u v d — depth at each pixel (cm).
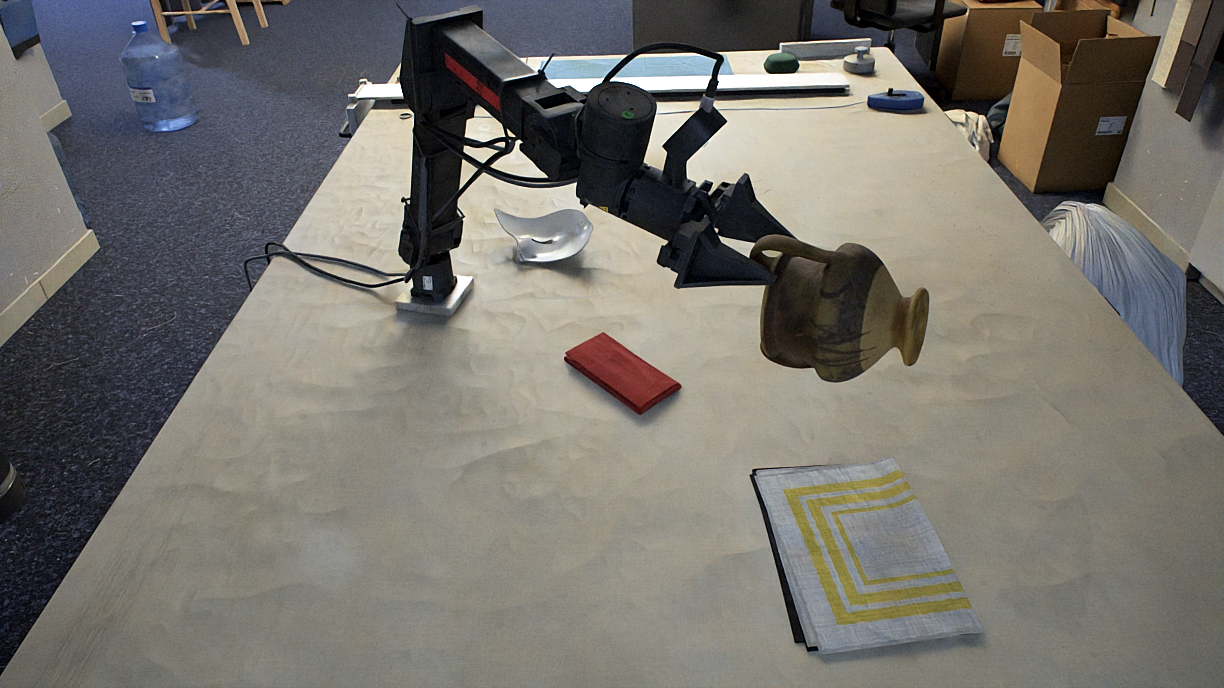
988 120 383.8
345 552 90.3
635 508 94.3
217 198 355.5
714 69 72.0
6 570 196.4
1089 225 172.5
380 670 78.7
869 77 207.2
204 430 107.1
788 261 77.9
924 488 95.4
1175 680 75.6
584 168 78.4
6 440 233.8
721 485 96.7
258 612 84.4
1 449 209.9
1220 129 265.0
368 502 96.2
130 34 565.7
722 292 129.9
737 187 81.4
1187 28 268.0
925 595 83.2
